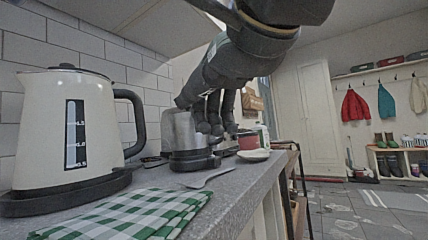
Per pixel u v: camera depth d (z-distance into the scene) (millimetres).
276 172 394
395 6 2484
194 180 304
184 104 243
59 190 232
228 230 176
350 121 3024
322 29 2917
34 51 436
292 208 1004
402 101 2681
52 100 254
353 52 3033
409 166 2602
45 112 248
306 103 2883
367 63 2776
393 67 2684
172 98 847
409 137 2398
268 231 549
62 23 497
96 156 268
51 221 195
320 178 2682
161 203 190
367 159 2884
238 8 123
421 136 2474
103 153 278
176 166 374
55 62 470
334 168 2650
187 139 383
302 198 1141
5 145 375
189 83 205
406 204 1767
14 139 387
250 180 273
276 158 430
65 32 499
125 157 361
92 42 560
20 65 411
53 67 265
